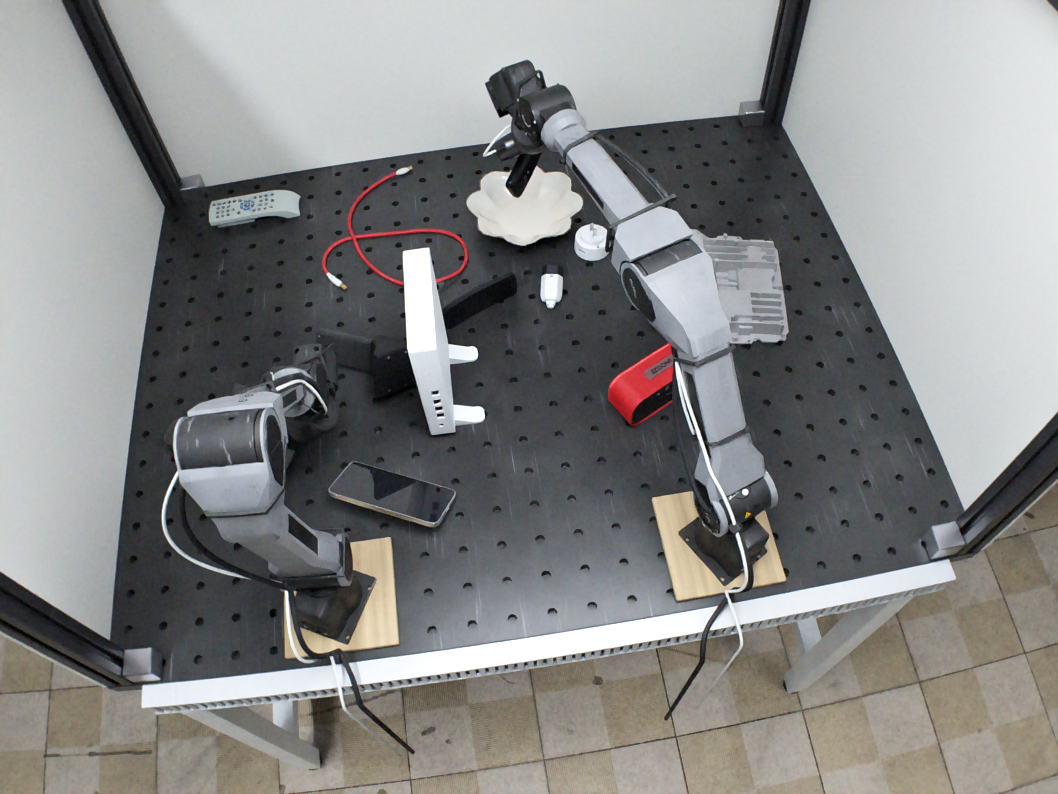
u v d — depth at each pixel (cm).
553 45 134.9
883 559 104.2
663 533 107.1
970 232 96.6
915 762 170.3
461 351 124.5
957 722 174.3
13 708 184.9
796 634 169.5
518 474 113.8
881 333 124.0
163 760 178.3
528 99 95.4
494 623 102.5
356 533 110.0
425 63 134.4
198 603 105.3
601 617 102.3
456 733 180.4
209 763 177.9
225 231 143.2
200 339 129.3
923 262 109.4
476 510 111.1
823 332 124.5
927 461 111.6
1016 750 169.3
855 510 108.3
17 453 87.8
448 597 104.6
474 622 103.6
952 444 108.5
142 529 111.4
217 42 124.3
